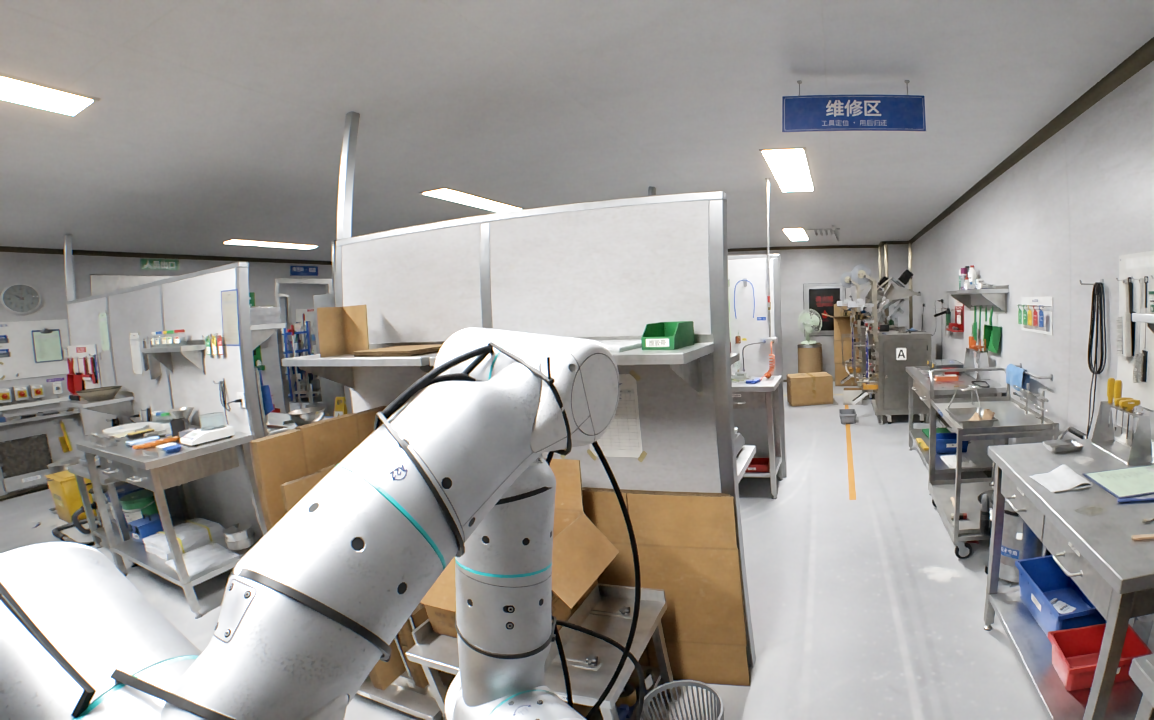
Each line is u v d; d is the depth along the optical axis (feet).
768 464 11.347
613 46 4.865
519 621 1.233
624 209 4.958
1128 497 4.126
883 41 5.265
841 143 9.306
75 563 0.259
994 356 12.198
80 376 4.645
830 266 27.815
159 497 3.261
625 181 11.148
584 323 5.060
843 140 9.119
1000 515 5.967
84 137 2.330
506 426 1.017
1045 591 5.948
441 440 0.856
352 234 12.285
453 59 4.307
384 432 0.795
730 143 8.989
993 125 8.126
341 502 0.631
